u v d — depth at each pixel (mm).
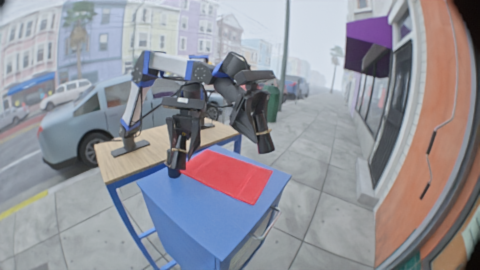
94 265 793
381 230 1085
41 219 883
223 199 465
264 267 1062
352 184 2065
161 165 642
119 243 1084
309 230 1391
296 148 3155
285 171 2384
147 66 452
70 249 806
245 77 322
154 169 621
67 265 648
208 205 439
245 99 364
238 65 396
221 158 676
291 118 5327
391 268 520
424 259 265
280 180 562
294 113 6108
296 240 1295
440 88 449
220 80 433
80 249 863
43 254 562
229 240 339
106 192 1631
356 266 903
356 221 1407
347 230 1317
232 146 3064
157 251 1116
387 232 943
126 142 651
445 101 398
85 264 759
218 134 921
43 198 1153
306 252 1161
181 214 399
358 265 905
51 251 656
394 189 1166
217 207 435
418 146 846
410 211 704
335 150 3187
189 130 488
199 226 370
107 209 1403
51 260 577
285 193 1929
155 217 526
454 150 291
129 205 1532
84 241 957
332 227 1389
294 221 1515
